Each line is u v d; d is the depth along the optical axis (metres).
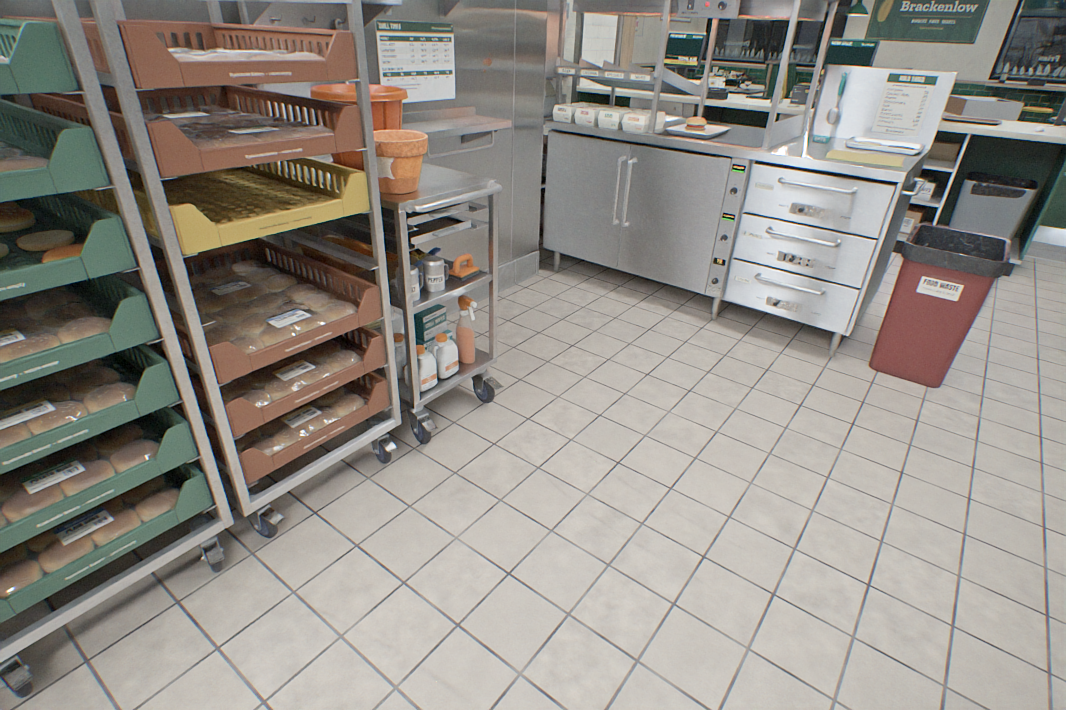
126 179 1.099
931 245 2.703
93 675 1.332
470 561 1.657
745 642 1.468
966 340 3.032
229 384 1.594
